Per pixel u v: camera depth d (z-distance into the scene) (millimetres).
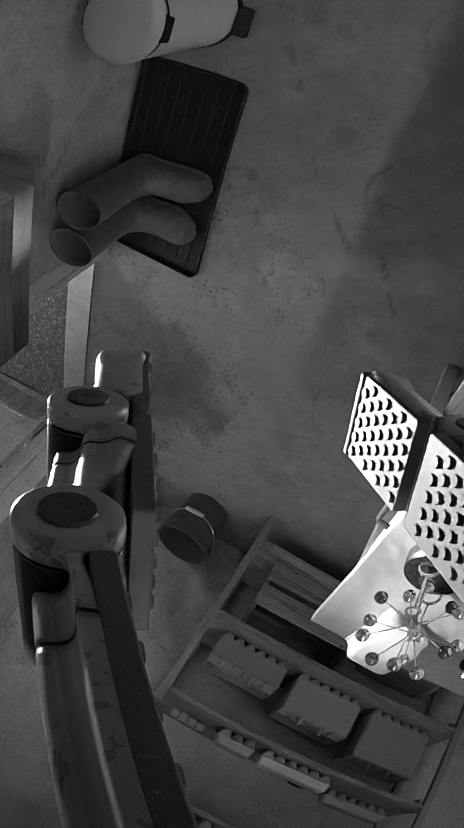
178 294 2019
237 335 2018
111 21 1050
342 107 1372
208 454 2485
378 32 1192
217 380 2193
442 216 1450
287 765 1896
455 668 1056
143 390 122
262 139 1527
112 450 95
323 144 1465
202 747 2167
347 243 1627
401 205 1483
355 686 2127
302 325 1874
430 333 1686
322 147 1472
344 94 1346
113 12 1033
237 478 2497
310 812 2066
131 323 2210
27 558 70
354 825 2055
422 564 855
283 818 2023
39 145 1352
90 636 56
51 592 70
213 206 1712
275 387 2088
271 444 2276
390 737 2099
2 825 1637
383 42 1206
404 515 853
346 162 1471
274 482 2407
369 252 1614
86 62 1286
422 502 129
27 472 2511
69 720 51
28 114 1230
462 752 2396
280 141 1510
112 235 1648
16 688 2087
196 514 2560
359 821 2073
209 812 1970
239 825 1958
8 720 1979
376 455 152
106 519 74
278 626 2641
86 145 1546
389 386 152
